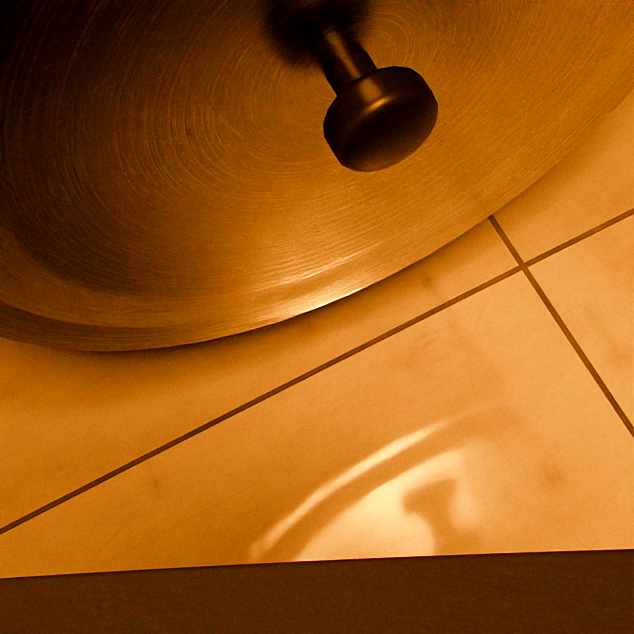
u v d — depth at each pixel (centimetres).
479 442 47.9
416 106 30.4
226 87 30.6
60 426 50.6
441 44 33.0
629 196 51.5
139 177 32.0
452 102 35.5
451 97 35.3
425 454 48.0
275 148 33.5
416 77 30.7
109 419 50.5
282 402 49.7
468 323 50.1
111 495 49.1
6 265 32.9
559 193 52.0
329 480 48.1
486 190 41.1
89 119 29.4
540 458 47.3
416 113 30.6
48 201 31.2
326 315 51.1
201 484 48.7
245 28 29.2
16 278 33.6
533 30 34.5
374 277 42.9
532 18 34.0
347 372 49.9
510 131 38.2
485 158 38.9
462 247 51.6
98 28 27.3
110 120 29.8
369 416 49.0
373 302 51.0
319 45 30.8
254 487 48.4
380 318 50.7
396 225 39.8
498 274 50.8
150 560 47.7
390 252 41.7
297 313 42.5
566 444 47.4
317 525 47.4
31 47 26.9
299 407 49.5
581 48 36.3
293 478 48.3
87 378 51.4
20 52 26.9
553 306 49.9
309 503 47.8
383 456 48.2
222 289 38.2
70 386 51.3
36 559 48.4
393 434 48.5
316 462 48.5
